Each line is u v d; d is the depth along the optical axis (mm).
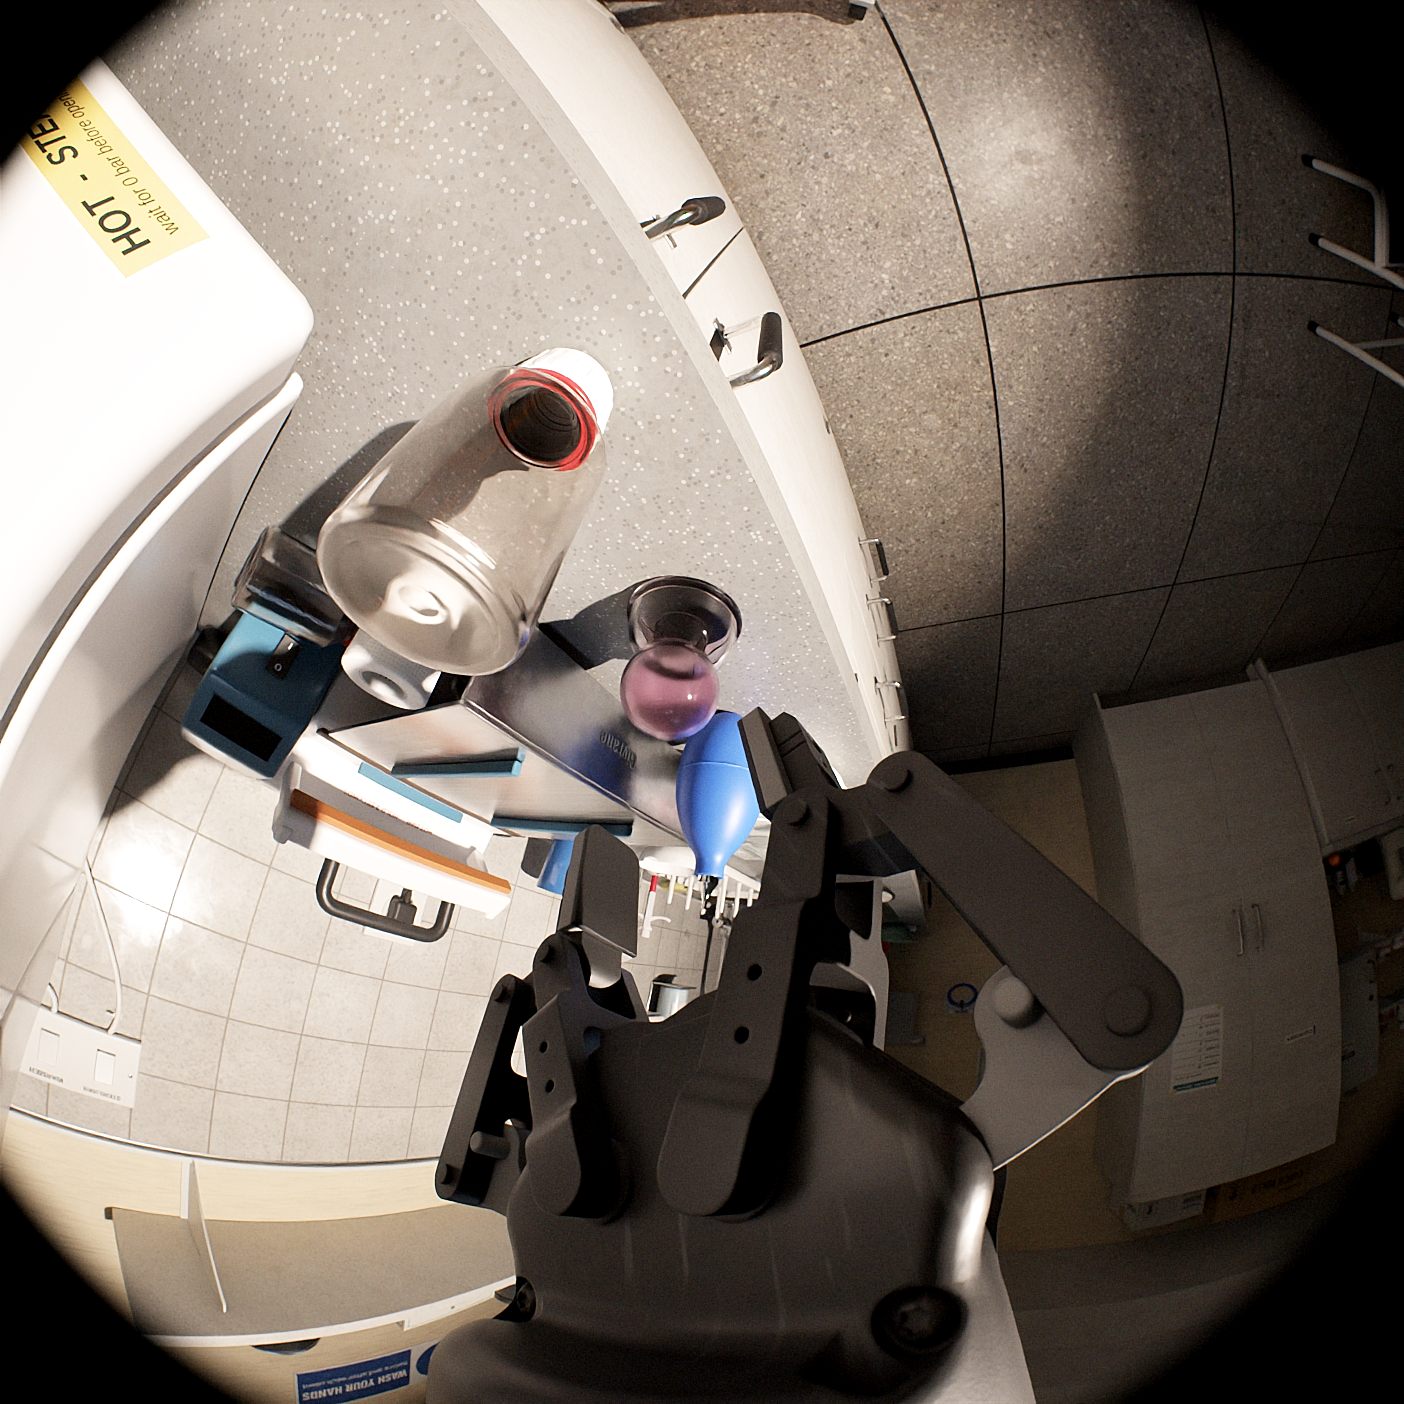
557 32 128
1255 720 1041
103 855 224
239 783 385
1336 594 706
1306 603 811
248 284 62
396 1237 283
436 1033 522
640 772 301
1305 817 751
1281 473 576
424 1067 484
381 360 129
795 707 288
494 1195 55
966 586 1278
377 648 168
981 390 796
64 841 102
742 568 199
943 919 1851
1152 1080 706
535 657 237
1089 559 1066
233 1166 197
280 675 244
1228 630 1068
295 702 256
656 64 373
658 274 116
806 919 60
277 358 80
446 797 365
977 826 54
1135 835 1191
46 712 51
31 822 54
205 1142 189
